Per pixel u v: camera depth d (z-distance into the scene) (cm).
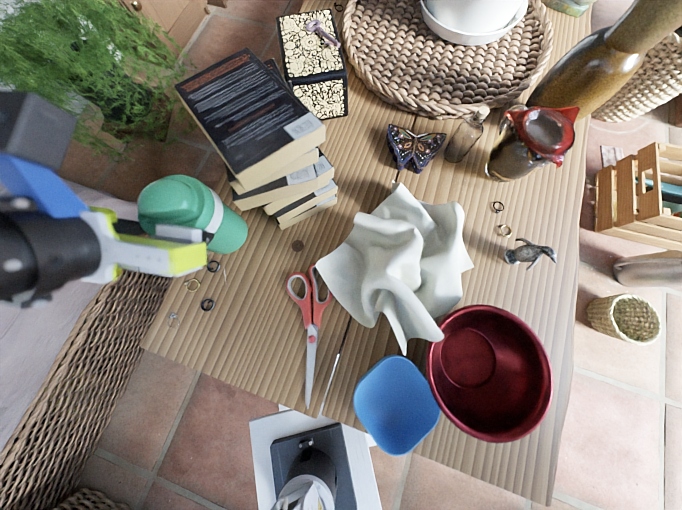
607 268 89.0
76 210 16.9
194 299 35.6
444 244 33.6
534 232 37.3
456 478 73.7
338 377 32.6
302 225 38.3
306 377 32.3
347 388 32.2
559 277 35.5
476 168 40.2
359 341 33.7
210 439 77.3
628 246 91.0
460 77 42.7
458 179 39.8
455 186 39.4
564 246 36.6
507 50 44.6
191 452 76.5
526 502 72.0
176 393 80.9
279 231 38.1
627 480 72.9
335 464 40.4
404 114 43.3
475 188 39.3
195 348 33.9
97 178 102.1
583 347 82.4
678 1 22.8
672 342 82.3
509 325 30.3
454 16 41.1
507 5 38.5
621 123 104.6
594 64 29.1
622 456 74.4
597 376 80.2
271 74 26.6
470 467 29.8
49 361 55.1
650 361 81.0
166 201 23.6
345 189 39.7
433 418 27.9
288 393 32.3
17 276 13.5
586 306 85.7
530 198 38.7
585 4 46.5
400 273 30.5
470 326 33.5
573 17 48.4
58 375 58.2
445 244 33.6
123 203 59.1
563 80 32.1
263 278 36.2
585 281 88.0
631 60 27.8
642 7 24.3
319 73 34.5
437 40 45.1
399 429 29.8
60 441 63.7
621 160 88.4
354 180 40.1
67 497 70.9
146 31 84.7
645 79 85.3
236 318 34.8
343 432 42.8
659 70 81.6
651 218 74.4
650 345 82.2
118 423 79.0
